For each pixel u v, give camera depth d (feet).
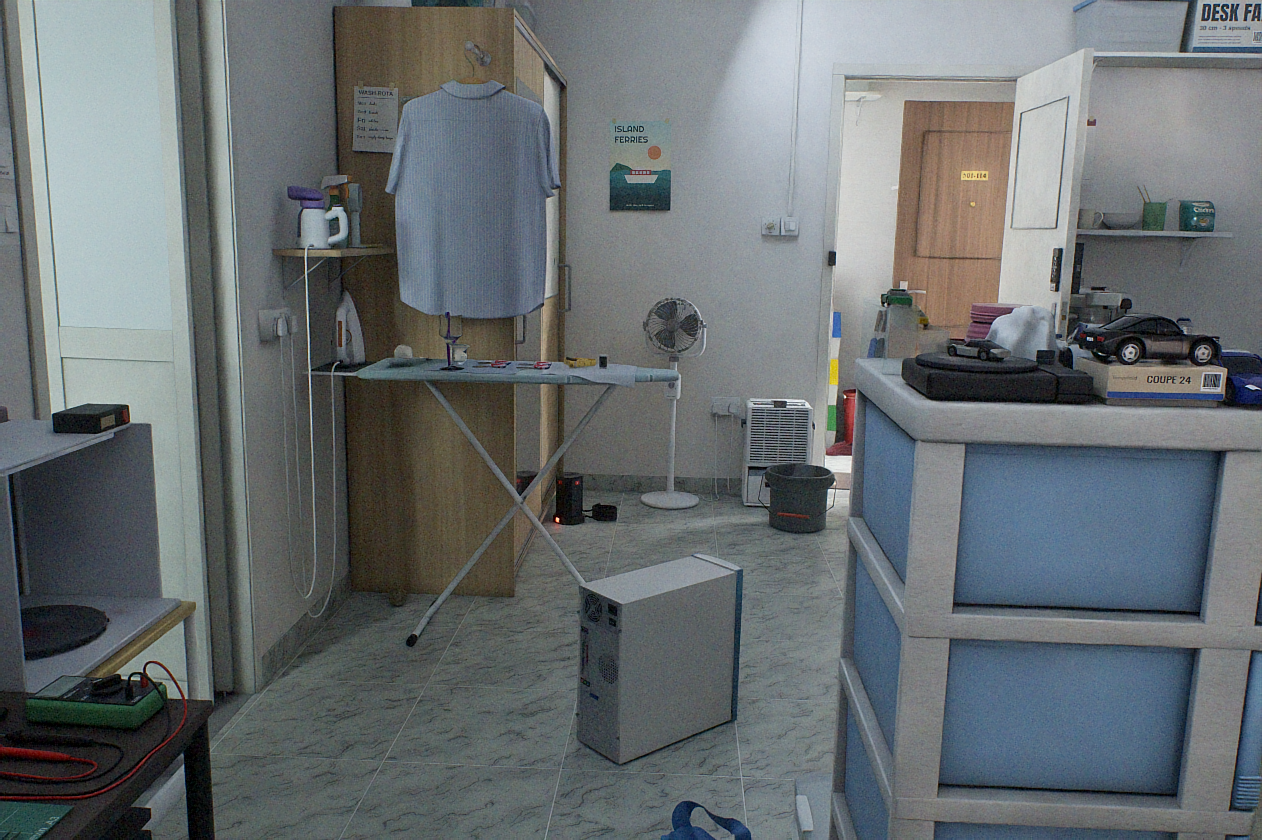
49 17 8.358
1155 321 3.554
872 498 4.588
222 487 9.273
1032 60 15.944
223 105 8.701
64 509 5.459
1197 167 16.102
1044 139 14.676
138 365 8.778
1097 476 3.620
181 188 8.426
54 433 5.053
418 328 11.813
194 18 8.509
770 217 16.464
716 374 17.074
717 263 16.747
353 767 8.400
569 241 16.805
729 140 16.391
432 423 12.006
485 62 11.217
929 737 3.759
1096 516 3.649
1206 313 16.493
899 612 3.754
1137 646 3.714
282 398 9.770
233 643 9.580
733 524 15.624
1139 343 3.576
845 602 4.993
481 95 10.638
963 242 19.662
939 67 15.998
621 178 16.574
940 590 3.658
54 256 8.720
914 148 19.399
